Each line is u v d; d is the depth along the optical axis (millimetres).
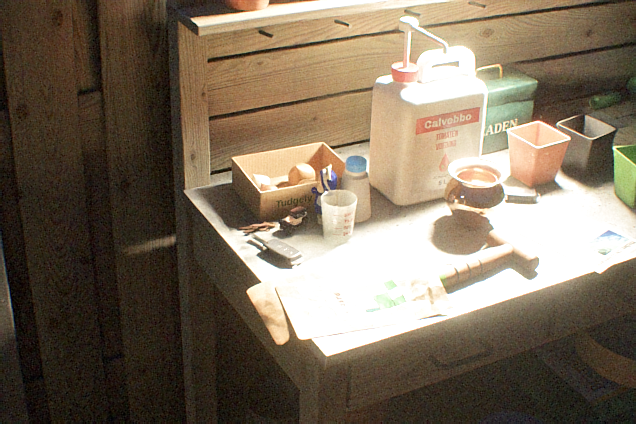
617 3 2265
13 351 1971
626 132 2176
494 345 1669
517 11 2133
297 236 1752
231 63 1866
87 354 2091
